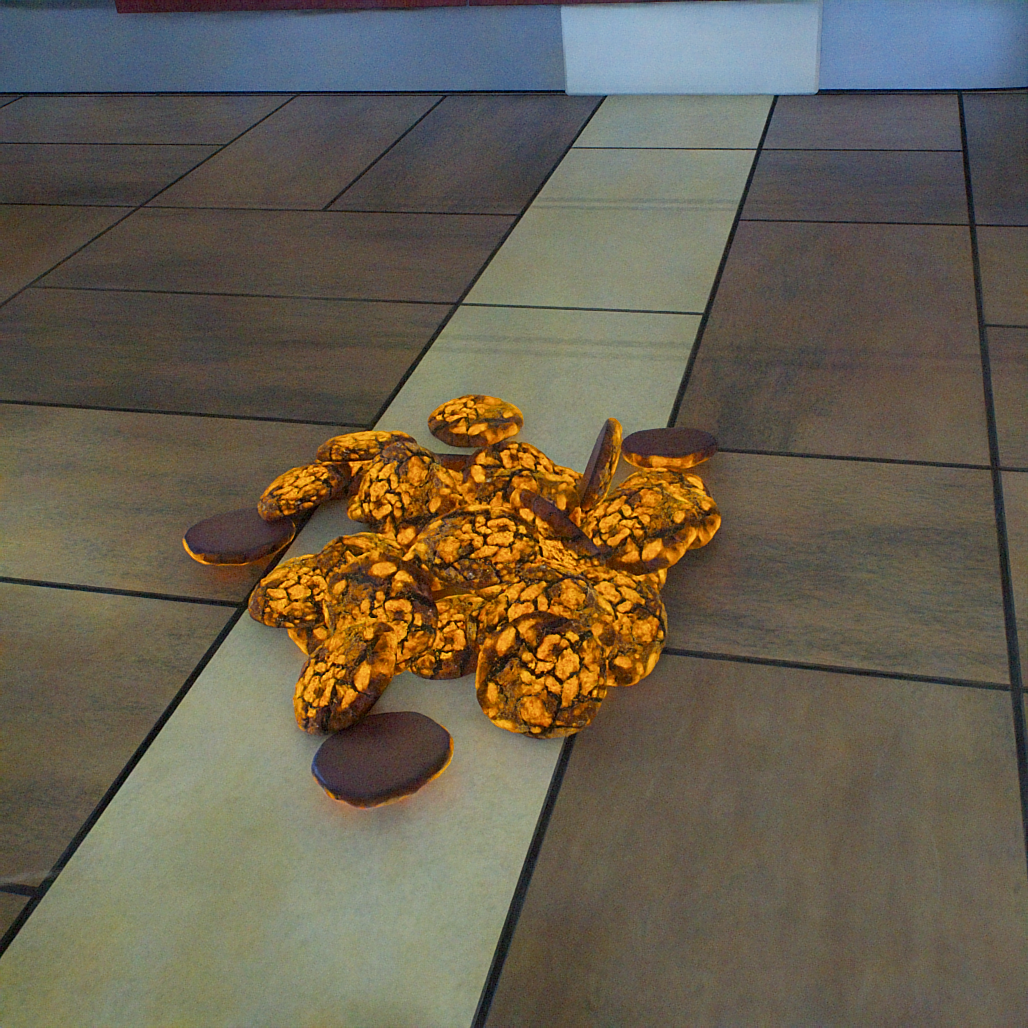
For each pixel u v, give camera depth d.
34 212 1.947
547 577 0.933
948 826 0.799
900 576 1.020
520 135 2.102
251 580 1.080
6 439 1.328
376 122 2.228
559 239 1.694
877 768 0.845
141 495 1.212
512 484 1.057
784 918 0.749
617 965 0.730
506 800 0.845
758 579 1.030
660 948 0.738
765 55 2.156
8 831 0.854
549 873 0.790
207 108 2.389
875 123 2.019
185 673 0.981
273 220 1.838
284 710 0.937
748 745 0.872
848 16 2.107
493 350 1.423
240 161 2.092
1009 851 0.779
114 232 1.844
